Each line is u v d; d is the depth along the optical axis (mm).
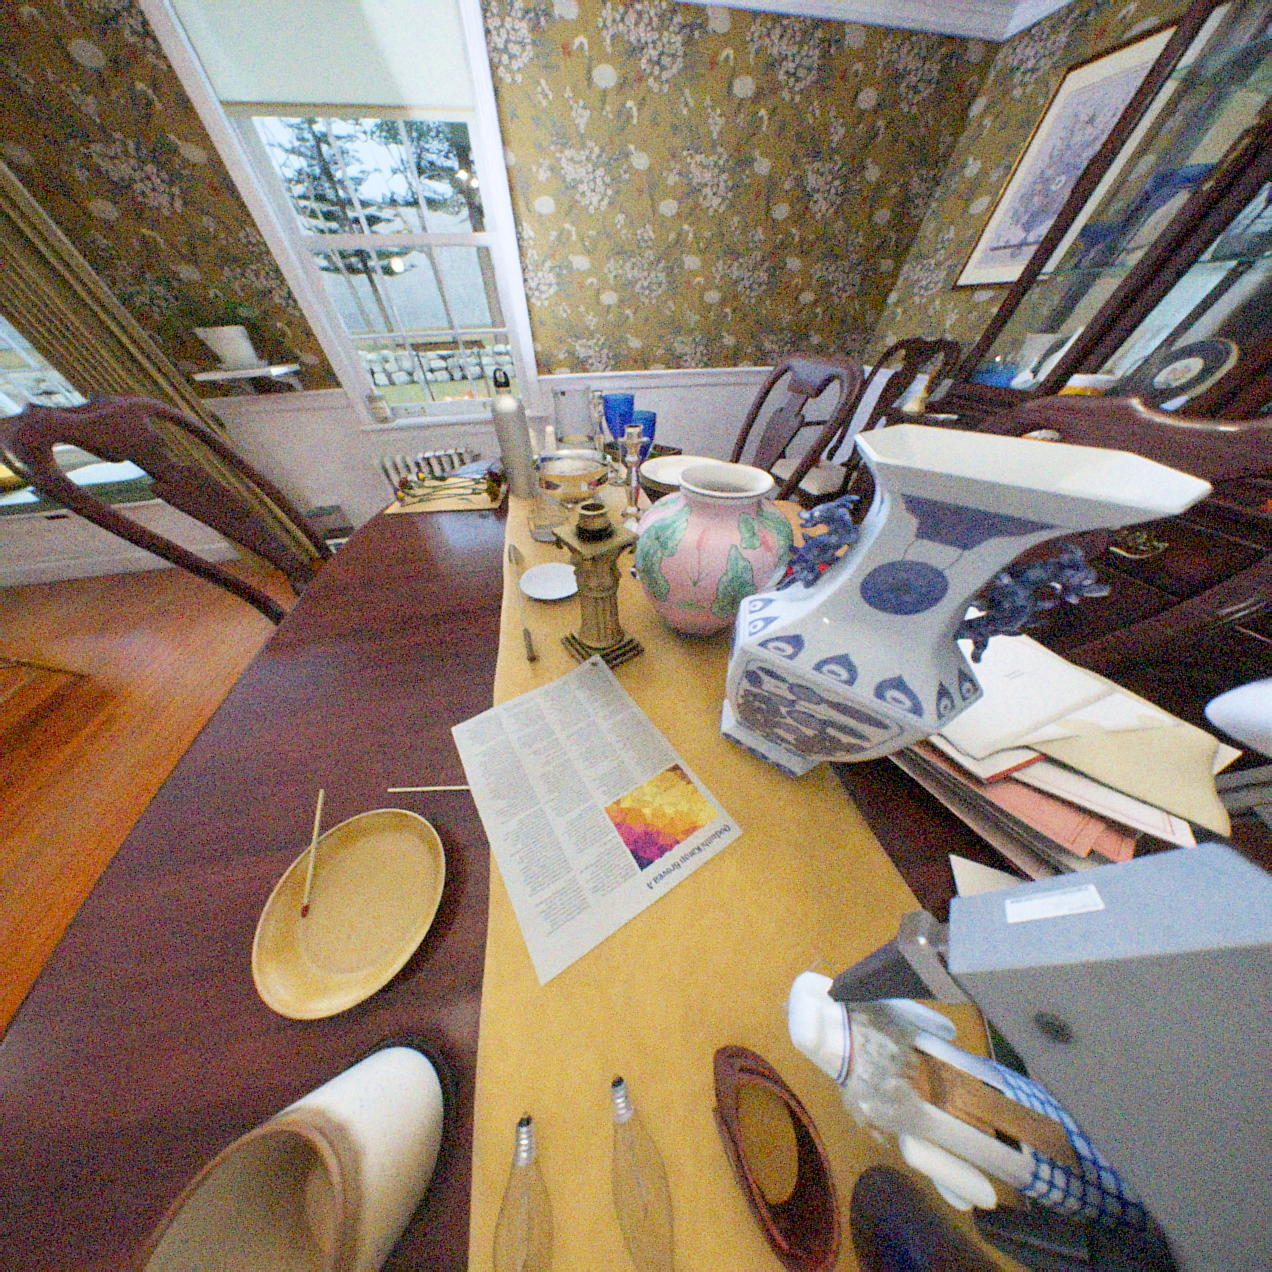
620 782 338
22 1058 210
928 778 313
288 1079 205
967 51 1143
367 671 452
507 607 539
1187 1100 69
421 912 263
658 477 866
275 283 1283
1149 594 769
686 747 364
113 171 1030
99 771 1113
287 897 261
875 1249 150
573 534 323
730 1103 173
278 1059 210
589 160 1197
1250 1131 64
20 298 1100
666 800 324
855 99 1188
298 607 556
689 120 1166
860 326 1764
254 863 291
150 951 248
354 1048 214
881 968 124
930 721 187
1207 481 312
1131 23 900
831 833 299
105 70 907
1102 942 81
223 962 244
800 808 315
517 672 441
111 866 289
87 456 1953
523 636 469
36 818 1003
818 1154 161
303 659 470
